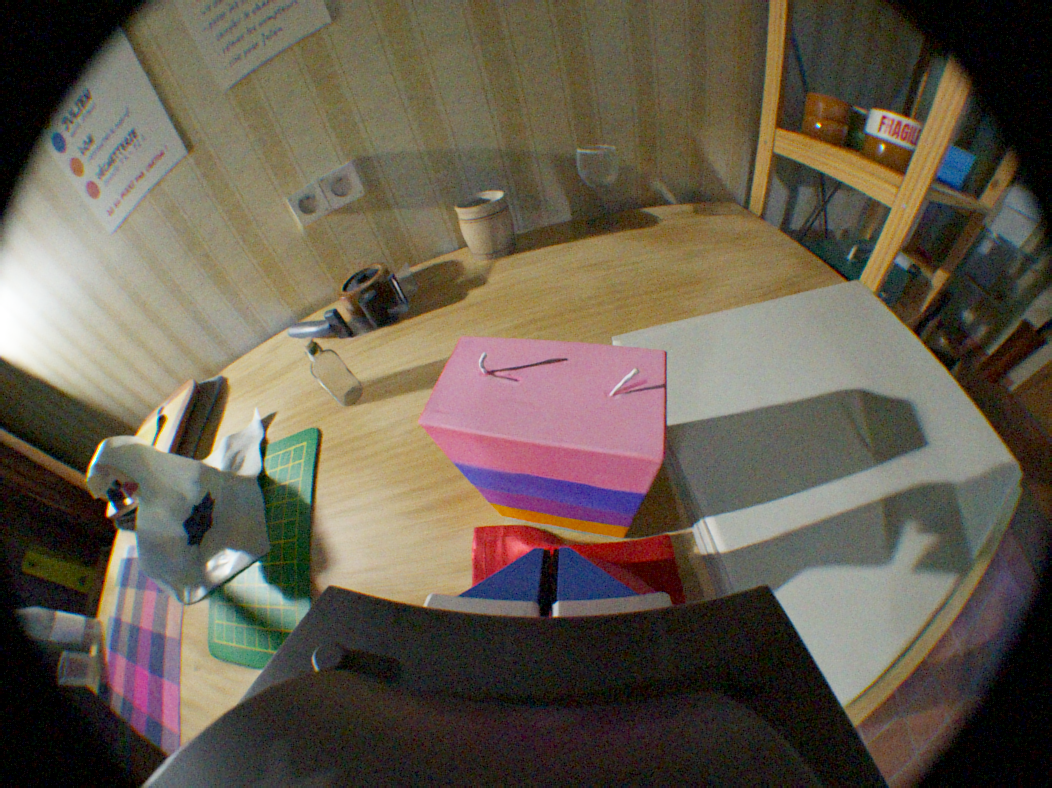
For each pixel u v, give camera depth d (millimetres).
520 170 464
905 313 484
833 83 259
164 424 389
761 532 166
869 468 157
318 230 440
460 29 238
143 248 271
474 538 239
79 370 313
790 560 147
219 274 406
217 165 260
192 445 384
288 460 323
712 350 266
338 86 258
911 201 166
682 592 181
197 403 447
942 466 121
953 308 811
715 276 376
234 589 223
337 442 327
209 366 545
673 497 227
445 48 259
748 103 352
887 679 72
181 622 192
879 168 192
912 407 165
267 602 214
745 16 197
